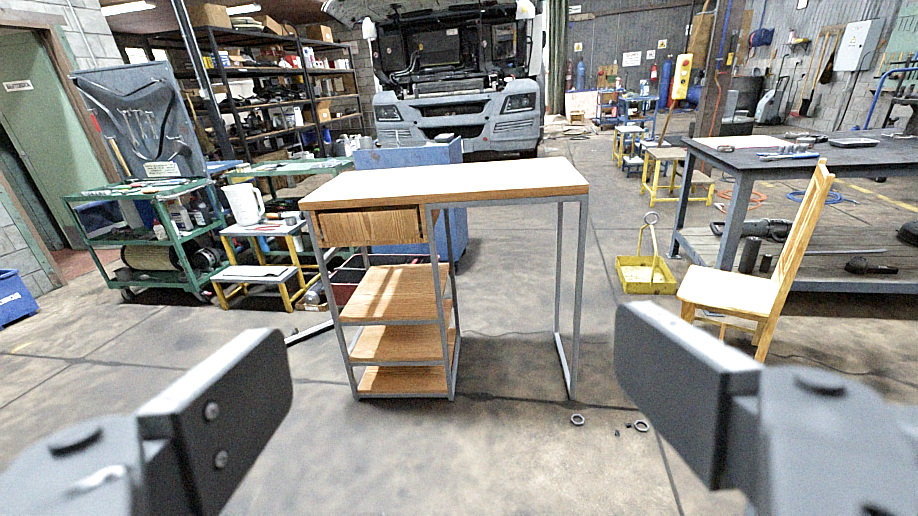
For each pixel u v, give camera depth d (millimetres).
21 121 3630
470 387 1853
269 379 86
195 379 67
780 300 1557
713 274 1900
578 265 1433
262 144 10513
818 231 2565
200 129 5332
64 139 3654
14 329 2741
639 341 84
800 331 2021
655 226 3475
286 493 1437
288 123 6518
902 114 5166
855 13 5986
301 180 6533
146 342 2445
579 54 11948
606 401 1706
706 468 64
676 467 1403
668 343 73
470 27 5017
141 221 2988
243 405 75
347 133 10182
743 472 58
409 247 2875
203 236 3345
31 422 1885
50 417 1906
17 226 3060
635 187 4624
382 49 5355
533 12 4762
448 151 2500
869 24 5510
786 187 4157
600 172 5424
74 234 4137
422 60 5290
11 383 2179
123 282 2843
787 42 7655
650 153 3986
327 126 10203
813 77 6891
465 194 1347
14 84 3471
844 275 2050
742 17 3795
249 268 2700
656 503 1294
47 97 3489
